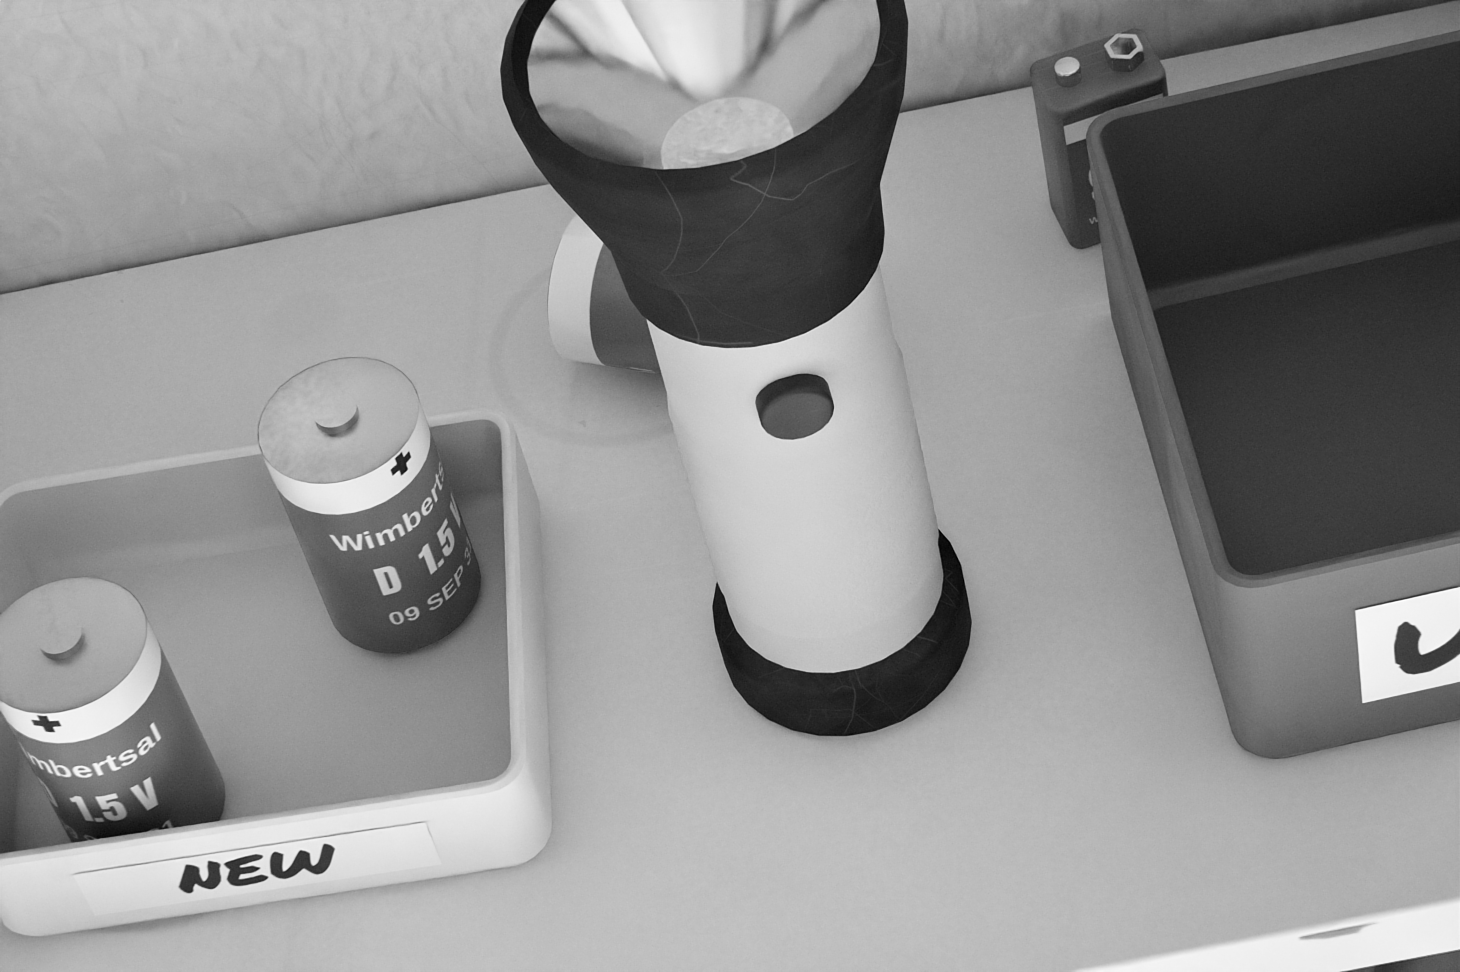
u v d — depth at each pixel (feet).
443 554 2.643
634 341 2.763
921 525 2.515
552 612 2.709
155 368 2.919
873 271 2.314
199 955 2.576
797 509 2.422
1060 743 2.569
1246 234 2.755
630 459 2.785
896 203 2.899
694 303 2.269
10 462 2.884
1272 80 2.644
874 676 2.557
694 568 2.713
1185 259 2.765
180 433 2.874
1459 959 3.329
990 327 2.807
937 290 2.838
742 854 2.555
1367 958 2.482
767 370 2.324
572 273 2.767
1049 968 2.462
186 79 2.865
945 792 2.559
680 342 2.328
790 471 2.395
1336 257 2.778
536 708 2.591
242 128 2.909
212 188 2.952
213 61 2.854
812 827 2.559
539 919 2.550
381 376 2.592
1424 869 2.462
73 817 2.564
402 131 2.930
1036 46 2.938
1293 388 2.712
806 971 2.490
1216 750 2.545
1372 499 2.640
